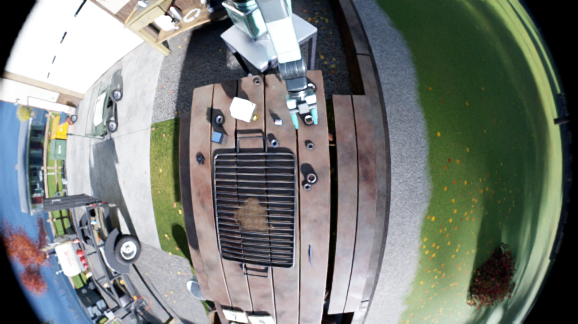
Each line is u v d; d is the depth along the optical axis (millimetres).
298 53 337
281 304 683
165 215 1630
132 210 1738
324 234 666
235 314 699
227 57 1553
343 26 1236
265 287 696
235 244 720
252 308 710
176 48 1684
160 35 1390
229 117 735
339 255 946
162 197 1637
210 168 746
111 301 2173
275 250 694
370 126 940
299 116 691
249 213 699
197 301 1574
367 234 926
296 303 672
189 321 1610
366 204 934
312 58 926
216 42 1588
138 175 1712
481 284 761
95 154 1984
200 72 1598
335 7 1291
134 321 1587
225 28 1581
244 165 719
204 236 744
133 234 1745
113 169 1833
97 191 1959
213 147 743
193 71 1614
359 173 945
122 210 1786
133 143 1743
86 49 1139
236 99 576
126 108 1806
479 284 800
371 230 923
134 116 1758
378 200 1073
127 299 1316
